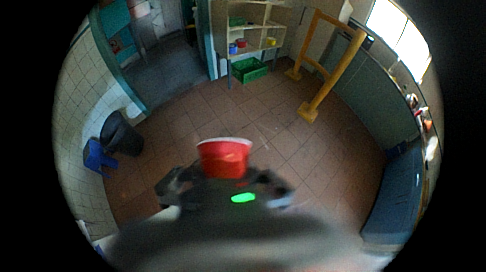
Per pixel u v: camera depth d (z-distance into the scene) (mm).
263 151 1031
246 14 870
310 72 1765
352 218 698
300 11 1135
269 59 1773
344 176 948
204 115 1153
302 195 858
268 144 1067
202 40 943
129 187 682
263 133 1116
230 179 121
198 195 58
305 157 1032
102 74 377
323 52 1318
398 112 686
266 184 146
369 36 666
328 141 1138
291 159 1014
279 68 1683
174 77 1415
